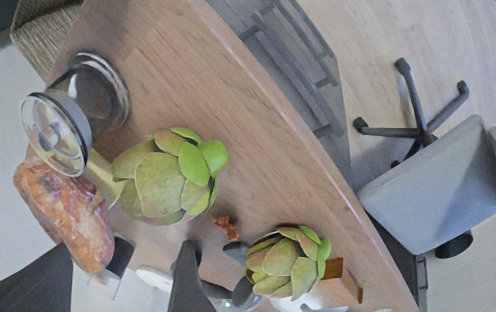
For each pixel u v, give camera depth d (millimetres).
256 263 299
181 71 238
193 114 268
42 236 531
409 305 494
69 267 90
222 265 489
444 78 804
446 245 1149
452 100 847
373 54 850
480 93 771
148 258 573
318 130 356
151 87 257
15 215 485
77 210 278
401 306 501
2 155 496
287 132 257
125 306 637
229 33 224
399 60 812
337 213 317
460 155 512
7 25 525
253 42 335
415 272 889
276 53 385
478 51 669
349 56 884
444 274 1108
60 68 263
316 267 295
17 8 453
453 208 631
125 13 206
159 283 624
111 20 212
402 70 800
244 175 309
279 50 291
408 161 603
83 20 215
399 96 923
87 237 285
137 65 242
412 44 772
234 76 230
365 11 755
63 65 259
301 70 301
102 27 219
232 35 227
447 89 827
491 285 806
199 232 422
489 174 508
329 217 325
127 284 675
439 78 813
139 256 583
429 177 583
